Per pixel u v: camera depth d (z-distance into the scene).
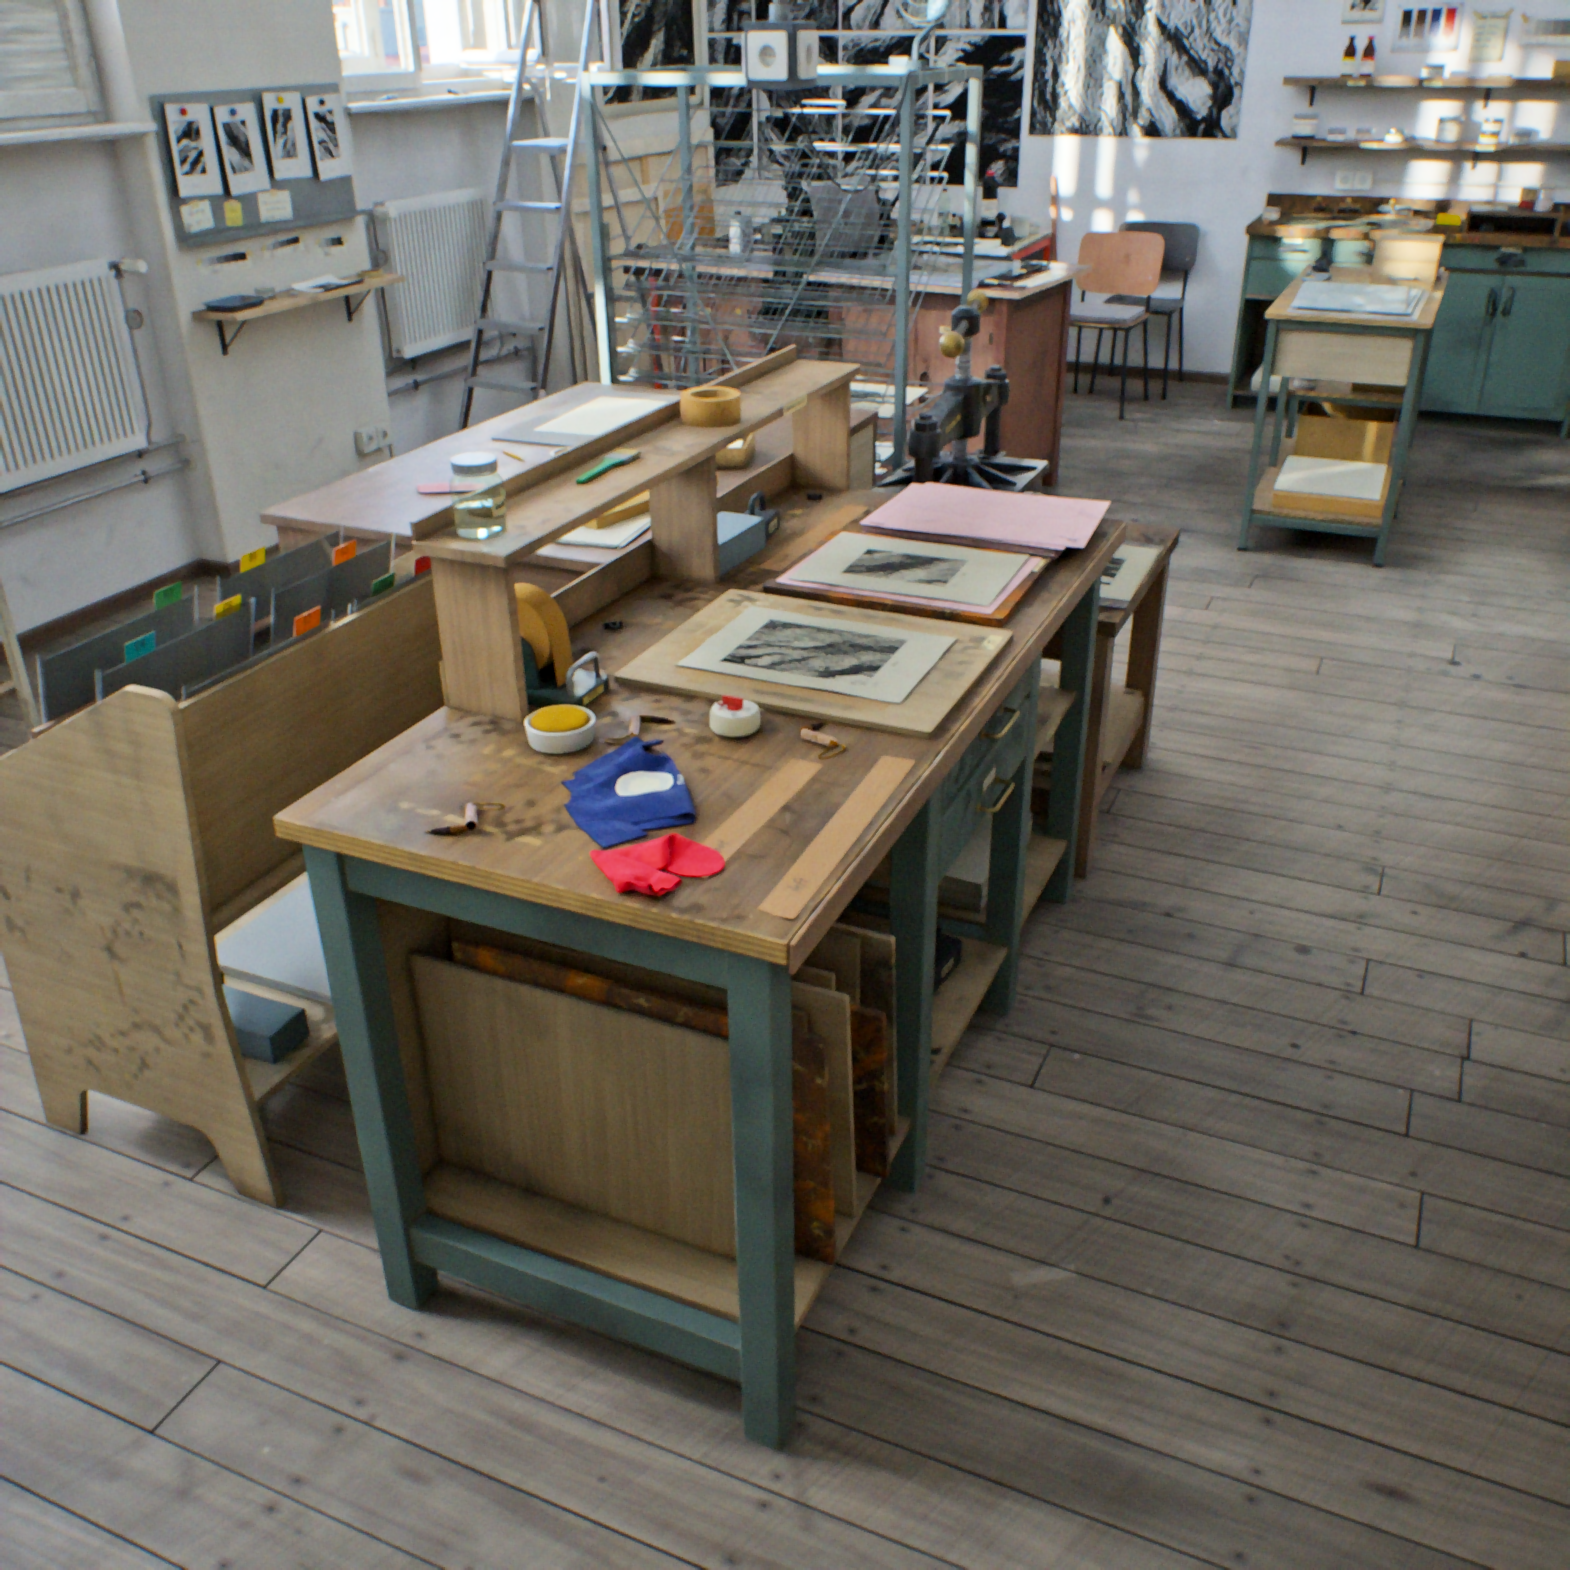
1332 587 5.202
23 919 2.476
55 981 2.518
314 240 5.480
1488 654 4.650
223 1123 2.491
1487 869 3.492
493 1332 2.297
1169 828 3.684
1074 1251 2.432
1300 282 5.701
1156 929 3.280
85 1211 2.540
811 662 2.332
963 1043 2.925
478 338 6.288
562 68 6.348
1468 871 3.485
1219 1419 2.140
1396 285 5.531
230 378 5.231
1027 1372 2.218
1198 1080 2.816
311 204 5.418
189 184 4.894
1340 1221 2.485
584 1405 2.174
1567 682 4.448
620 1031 2.085
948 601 2.558
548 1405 2.174
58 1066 2.637
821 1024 2.074
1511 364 6.870
